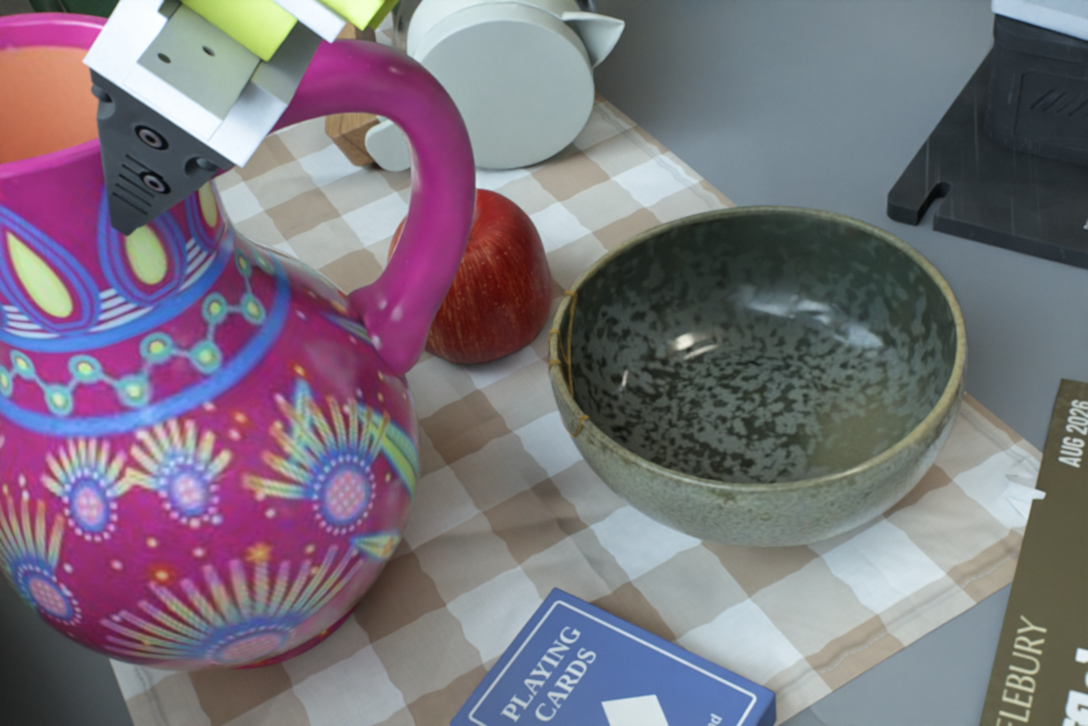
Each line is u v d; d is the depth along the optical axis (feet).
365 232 2.259
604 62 2.551
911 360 1.737
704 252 1.847
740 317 1.876
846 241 1.783
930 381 1.687
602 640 1.526
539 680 1.499
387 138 2.242
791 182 2.202
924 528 1.656
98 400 1.276
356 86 1.287
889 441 1.687
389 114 1.327
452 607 1.668
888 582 1.605
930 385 1.684
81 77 1.329
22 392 1.299
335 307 1.461
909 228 2.077
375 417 1.438
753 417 1.765
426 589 1.694
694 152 2.300
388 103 1.314
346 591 1.461
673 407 1.798
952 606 1.570
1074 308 1.901
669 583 1.649
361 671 1.617
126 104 0.963
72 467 1.296
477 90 2.181
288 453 1.341
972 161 2.122
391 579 1.713
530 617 1.640
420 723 1.552
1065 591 1.544
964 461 1.724
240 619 1.381
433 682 1.592
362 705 1.582
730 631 1.586
